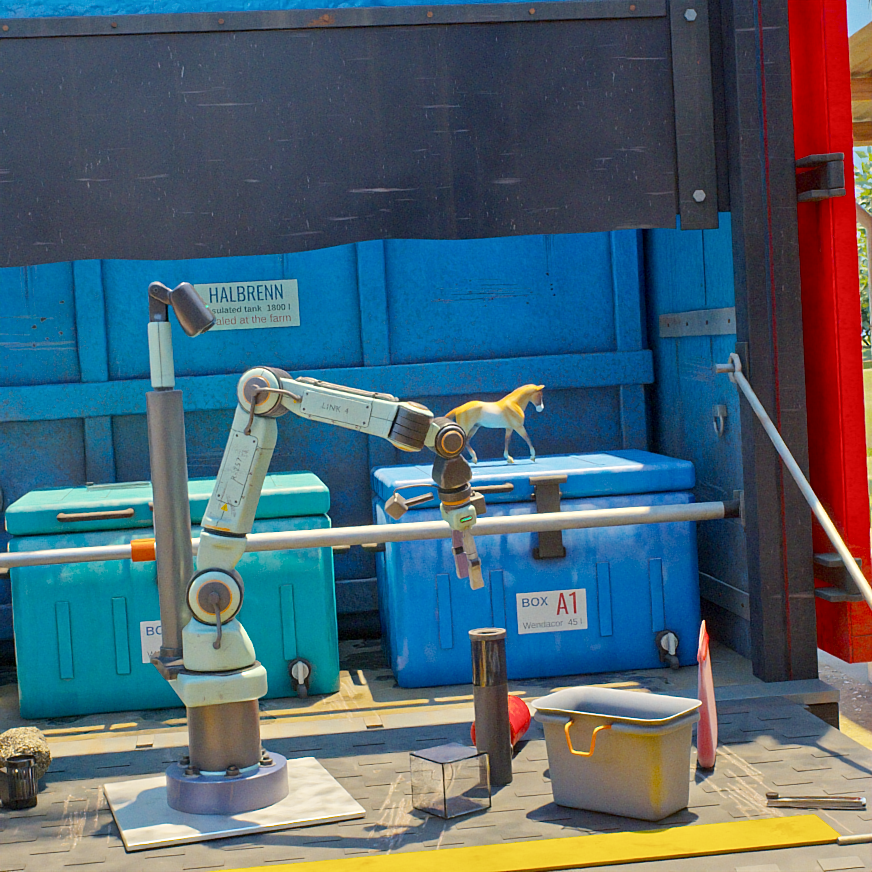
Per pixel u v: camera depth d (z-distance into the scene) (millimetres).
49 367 3363
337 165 2753
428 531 2838
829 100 2763
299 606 2900
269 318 3412
